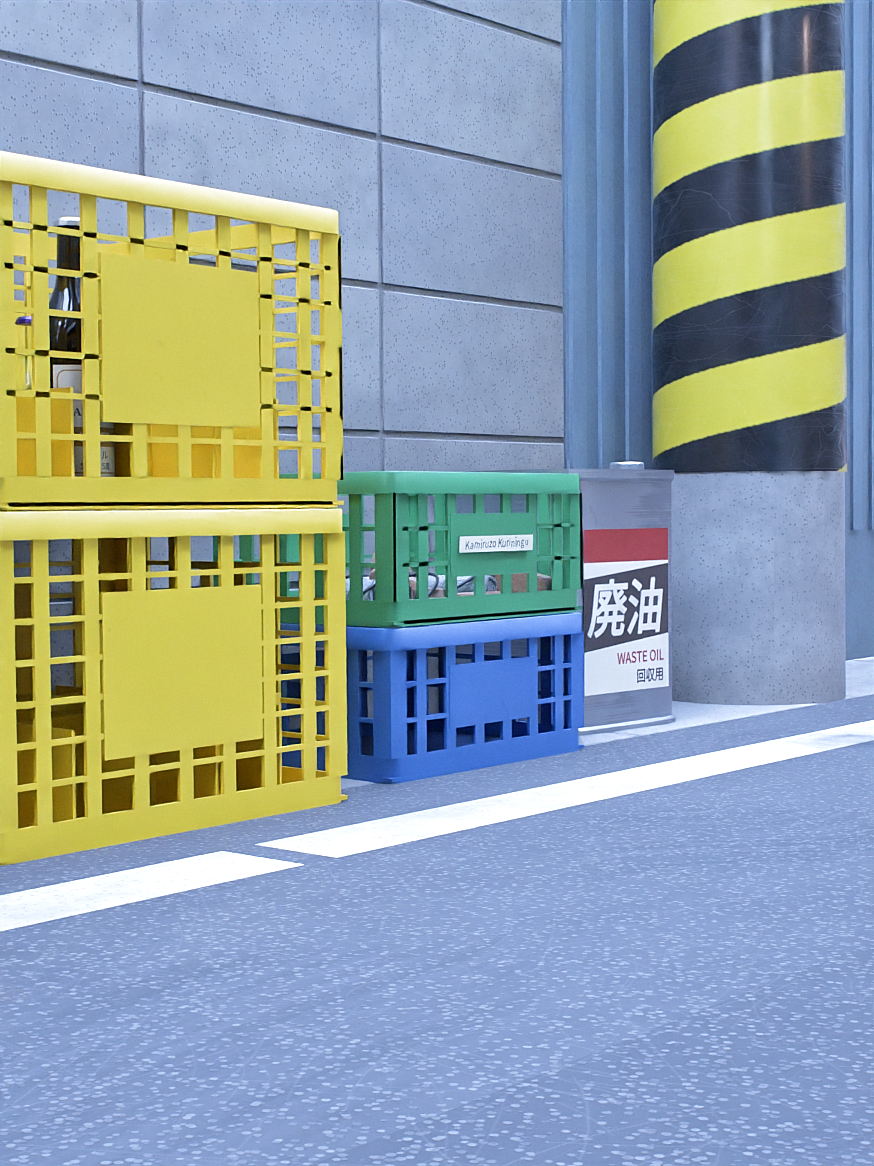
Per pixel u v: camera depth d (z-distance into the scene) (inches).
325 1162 33.32
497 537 83.72
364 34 97.58
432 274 102.17
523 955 48.64
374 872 59.85
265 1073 38.66
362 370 97.94
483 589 83.30
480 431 105.66
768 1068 38.66
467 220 104.41
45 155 81.83
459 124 103.74
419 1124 35.33
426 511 80.07
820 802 73.15
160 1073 38.72
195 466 69.37
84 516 63.67
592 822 68.96
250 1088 37.67
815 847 63.58
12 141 80.46
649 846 64.02
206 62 89.06
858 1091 37.10
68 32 82.68
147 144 86.33
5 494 61.19
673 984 45.57
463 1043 40.71
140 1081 38.19
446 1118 35.67
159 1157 33.71
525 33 108.45
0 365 60.93
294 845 64.69
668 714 100.09
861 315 140.03
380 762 79.14
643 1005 43.68
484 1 105.25
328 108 95.59
